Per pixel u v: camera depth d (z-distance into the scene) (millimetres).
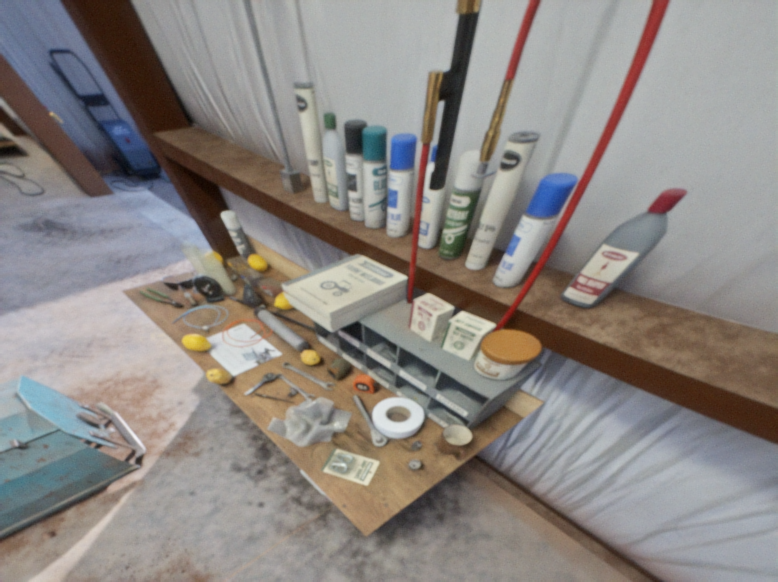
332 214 925
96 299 2724
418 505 1559
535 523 1496
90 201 3896
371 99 746
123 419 1940
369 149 712
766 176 453
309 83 784
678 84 452
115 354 2305
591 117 519
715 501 831
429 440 800
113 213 3723
